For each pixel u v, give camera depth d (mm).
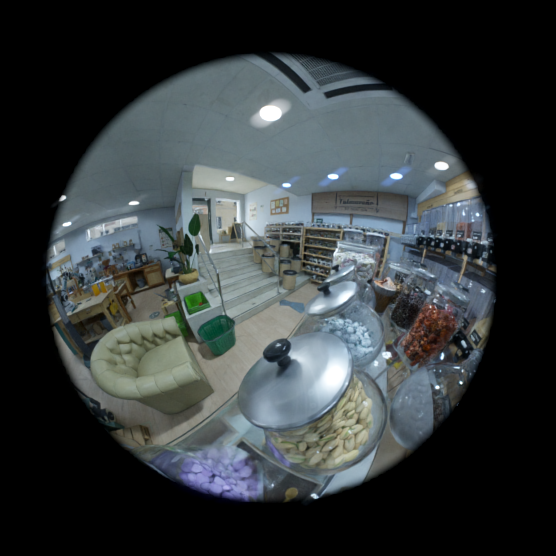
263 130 738
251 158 1324
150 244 2954
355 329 211
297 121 578
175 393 536
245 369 1207
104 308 765
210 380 1004
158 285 3120
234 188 4145
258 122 611
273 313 2285
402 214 1481
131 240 2325
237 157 1259
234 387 975
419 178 615
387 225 1883
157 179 1218
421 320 133
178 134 509
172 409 494
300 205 3364
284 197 3650
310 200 3081
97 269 1505
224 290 2233
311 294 2987
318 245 3280
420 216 1132
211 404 746
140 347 723
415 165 465
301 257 3670
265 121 601
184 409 594
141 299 2304
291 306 2503
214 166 1407
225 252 2876
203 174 2546
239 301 2224
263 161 1428
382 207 1764
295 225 3432
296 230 3391
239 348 1502
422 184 676
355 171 1302
